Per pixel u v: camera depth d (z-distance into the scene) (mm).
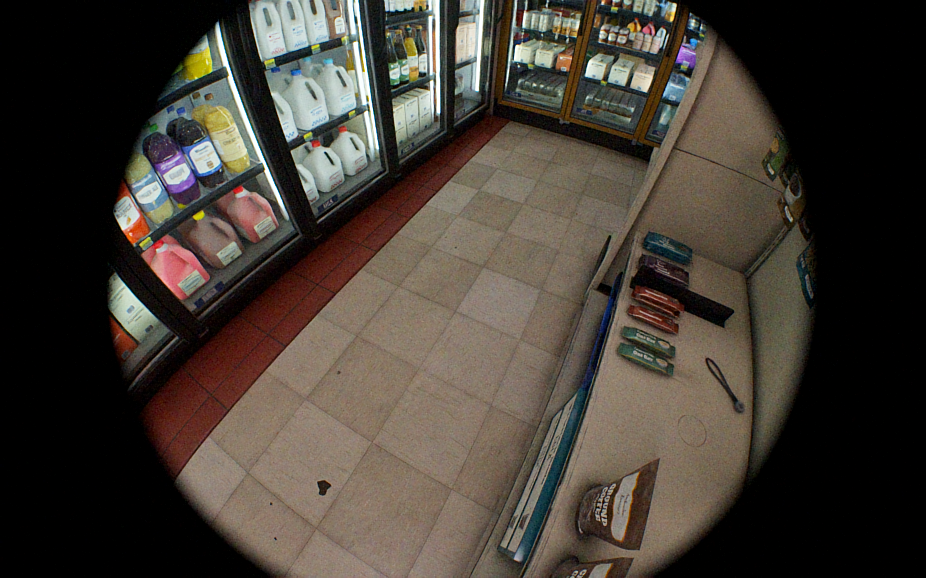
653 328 758
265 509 841
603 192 2025
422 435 1026
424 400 1105
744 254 924
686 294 787
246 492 866
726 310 750
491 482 938
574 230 1753
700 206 911
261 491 874
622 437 586
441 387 1139
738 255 938
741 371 679
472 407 1095
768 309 723
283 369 1154
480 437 1029
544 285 1478
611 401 635
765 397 596
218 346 1188
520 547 531
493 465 972
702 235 966
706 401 632
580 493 521
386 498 896
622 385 659
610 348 719
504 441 1022
